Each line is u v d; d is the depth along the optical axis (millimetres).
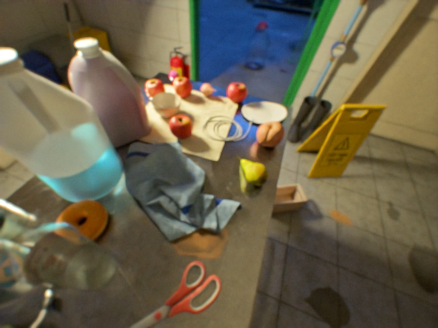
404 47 1334
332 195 1409
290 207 1262
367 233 1243
